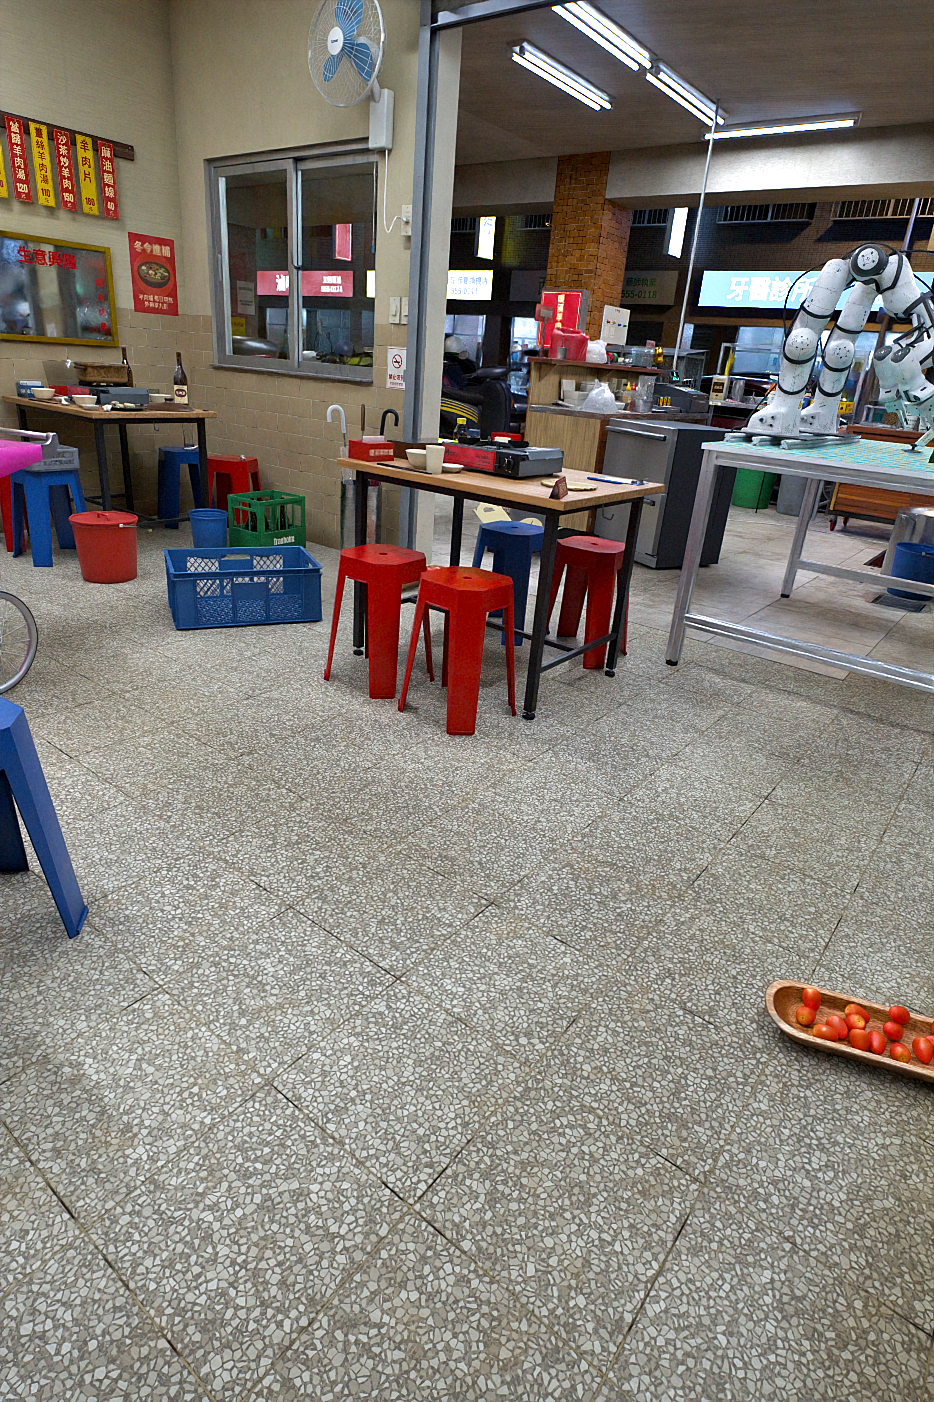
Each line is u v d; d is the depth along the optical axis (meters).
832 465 2.586
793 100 5.475
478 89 5.788
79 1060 1.246
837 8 4.096
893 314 3.102
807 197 6.585
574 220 7.499
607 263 7.625
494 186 7.910
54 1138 1.121
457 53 3.402
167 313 4.738
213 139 4.284
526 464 2.542
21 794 1.350
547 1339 0.934
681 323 6.165
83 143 4.066
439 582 2.357
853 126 5.901
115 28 4.047
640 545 4.699
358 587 2.900
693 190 6.774
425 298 3.702
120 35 4.075
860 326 3.305
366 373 4.178
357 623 2.959
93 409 3.709
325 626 3.298
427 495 4.154
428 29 3.253
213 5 4.018
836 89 5.205
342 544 4.109
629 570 2.833
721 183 6.623
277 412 4.577
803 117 5.786
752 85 5.265
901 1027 1.369
